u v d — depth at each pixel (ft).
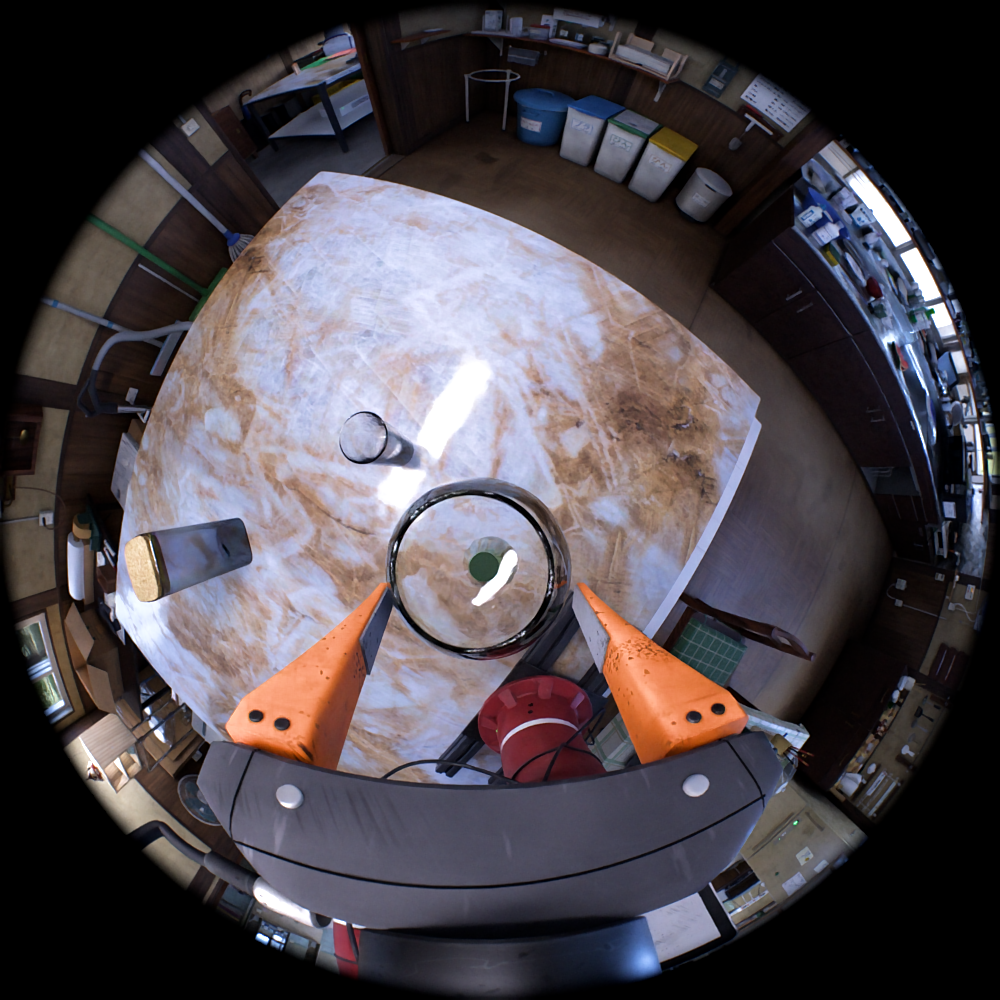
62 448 1.518
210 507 1.840
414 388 1.867
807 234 2.134
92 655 1.731
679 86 1.724
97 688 1.617
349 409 1.857
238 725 0.182
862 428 4.121
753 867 2.383
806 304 3.265
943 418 2.158
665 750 0.207
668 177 3.800
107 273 1.105
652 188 4.331
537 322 1.874
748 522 5.121
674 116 2.680
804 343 4.013
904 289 1.682
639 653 0.325
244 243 3.030
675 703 0.242
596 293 1.877
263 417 1.832
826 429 5.139
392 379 1.859
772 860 2.117
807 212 1.865
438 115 3.827
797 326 3.839
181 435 1.799
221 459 1.829
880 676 3.522
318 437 1.857
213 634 1.880
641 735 0.253
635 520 1.953
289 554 1.882
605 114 2.989
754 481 5.090
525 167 4.624
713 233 4.829
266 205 2.970
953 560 2.384
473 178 4.608
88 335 1.341
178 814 2.043
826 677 5.544
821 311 3.093
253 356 1.804
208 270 2.926
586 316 1.883
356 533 1.893
